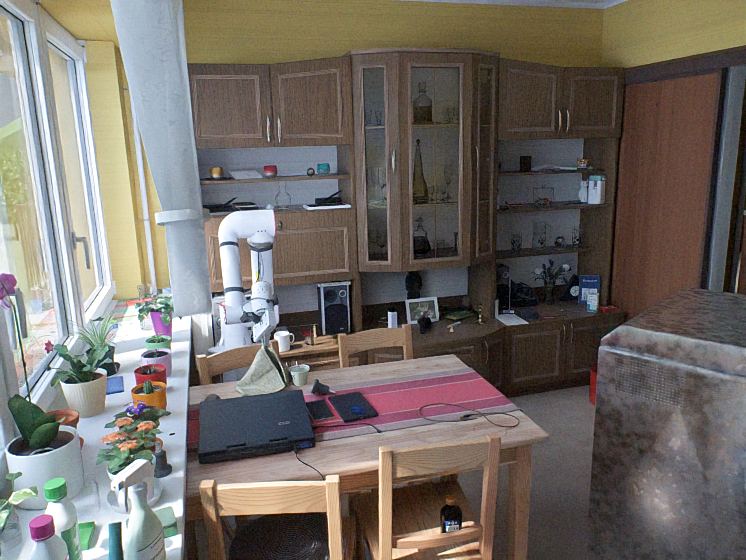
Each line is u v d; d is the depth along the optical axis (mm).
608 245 3884
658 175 3466
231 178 3301
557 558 2294
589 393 3650
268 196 3510
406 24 3548
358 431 1798
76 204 2574
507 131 3473
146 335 2549
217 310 3167
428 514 1861
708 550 1959
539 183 4008
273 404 1857
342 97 3165
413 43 3584
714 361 1857
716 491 1908
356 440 1747
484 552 1662
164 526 1198
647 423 2029
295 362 3242
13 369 1478
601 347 2102
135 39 914
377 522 1828
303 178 3224
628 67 3723
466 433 1770
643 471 2070
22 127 1872
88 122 2886
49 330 1970
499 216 3973
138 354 2312
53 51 2399
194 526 2213
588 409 3554
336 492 1369
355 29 3470
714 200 3175
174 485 1397
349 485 1661
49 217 2102
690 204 3257
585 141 4019
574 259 4212
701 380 1881
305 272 3302
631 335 2029
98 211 2981
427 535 1621
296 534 1741
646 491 2075
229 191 3441
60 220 2140
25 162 1870
